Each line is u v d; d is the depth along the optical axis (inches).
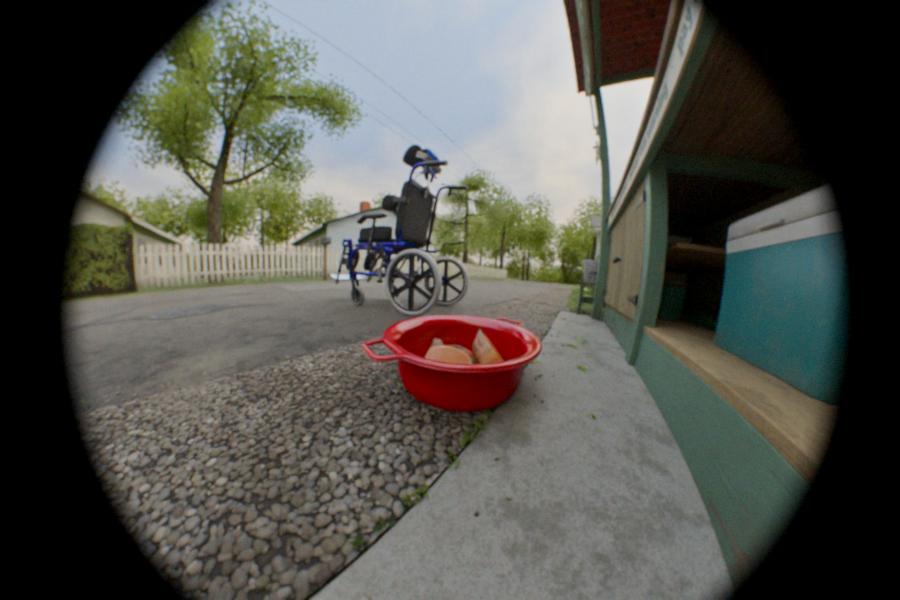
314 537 4.46
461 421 12.99
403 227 47.13
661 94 7.93
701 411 7.08
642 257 20.91
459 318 24.88
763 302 6.61
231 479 5.21
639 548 3.73
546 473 8.51
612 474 7.66
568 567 3.90
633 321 24.54
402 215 44.57
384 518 5.99
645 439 9.54
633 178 20.14
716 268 21.35
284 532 4.19
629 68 29.21
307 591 2.59
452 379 12.81
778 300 5.27
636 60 25.72
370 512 6.14
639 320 20.53
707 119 7.87
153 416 5.54
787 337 4.41
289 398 12.58
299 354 20.42
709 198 19.04
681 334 16.32
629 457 8.49
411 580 3.75
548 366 22.16
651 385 14.90
